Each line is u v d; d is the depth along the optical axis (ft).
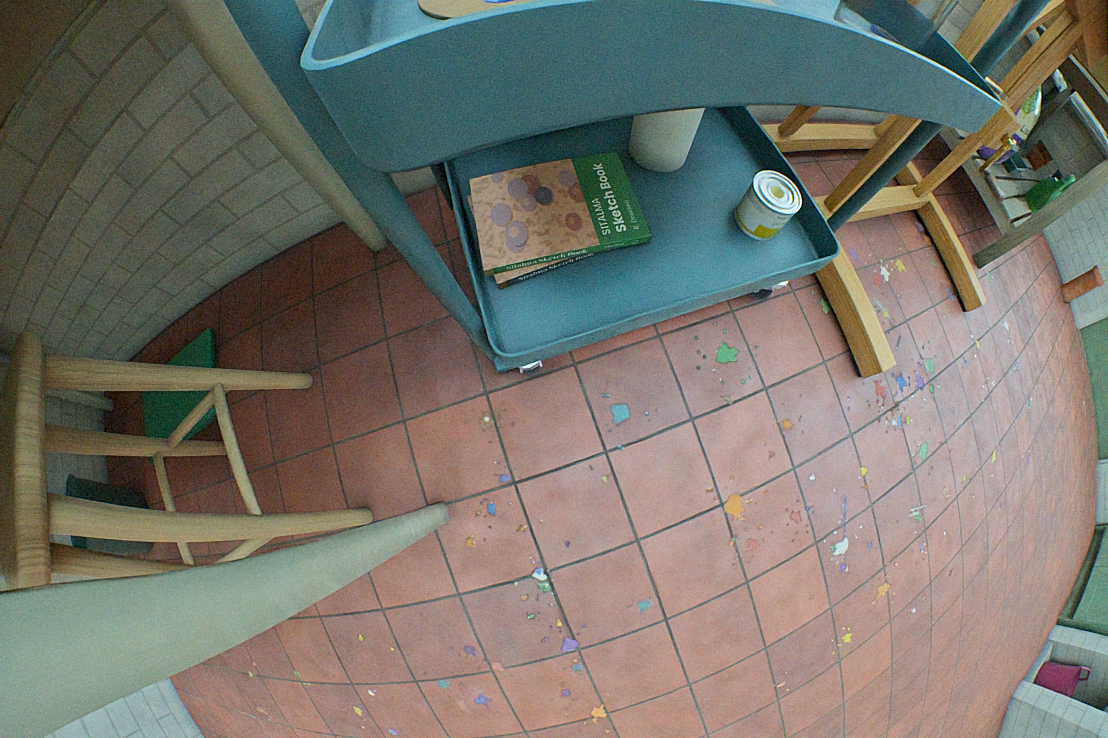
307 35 0.239
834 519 1.774
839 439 1.890
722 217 1.578
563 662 1.579
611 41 0.283
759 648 1.590
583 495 1.805
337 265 2.088
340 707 1.390
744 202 1.467
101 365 0.522
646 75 0.337
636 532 1.764
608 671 1.568
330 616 1.570
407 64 0.241
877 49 0.295
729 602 1.668
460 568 1.694
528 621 1.636
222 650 0.295
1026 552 1.561
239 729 1.101
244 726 1.134
